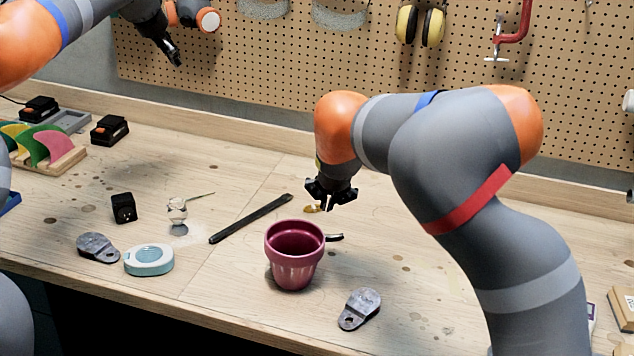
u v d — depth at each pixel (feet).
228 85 5.928
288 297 4.321
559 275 2.317
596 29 4.600
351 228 5.076
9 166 3.027
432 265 4.708
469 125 2.280
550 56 4.813
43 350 5.333
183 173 5.703
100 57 6.350
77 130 6.313
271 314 4.168
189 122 6.308
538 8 4.651
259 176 5.722
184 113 6.266
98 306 5.528
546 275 2.302
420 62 5.181
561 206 5.462
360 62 5.357
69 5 3.343
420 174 2.279
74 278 4.404
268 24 5.445
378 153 2.897
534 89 4.993
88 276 4.416
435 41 4.773
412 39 4.877
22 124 5.604
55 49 3.158
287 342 4.022
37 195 5.273
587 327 2.355
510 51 4.891
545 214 5.399
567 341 2.290
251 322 4.098
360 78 5.439
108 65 6.372
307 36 5.386
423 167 2.273
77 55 6.433
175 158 5.937
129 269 4.398
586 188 5.294
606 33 4.592
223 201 5.331
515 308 2.344
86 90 6.534
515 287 2.324
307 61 5.517
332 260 4.702
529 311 2.320
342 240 4.928
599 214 5.386
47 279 4.518
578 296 2.345
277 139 6.066
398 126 2.820
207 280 4.435
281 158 6.044
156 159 5.902
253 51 5.640
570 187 5.337
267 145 6.145
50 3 3.183
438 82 5.225
